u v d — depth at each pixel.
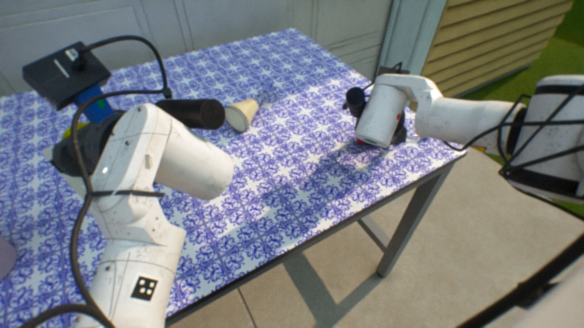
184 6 1.096
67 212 0.637
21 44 0.923
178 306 0.509
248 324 1.212
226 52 1.141
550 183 0.319
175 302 0.514
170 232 0.270
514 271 1.374
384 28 1.723
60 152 0.386
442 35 1.686
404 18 1.605
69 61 0.325
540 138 0.327
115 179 0.252
